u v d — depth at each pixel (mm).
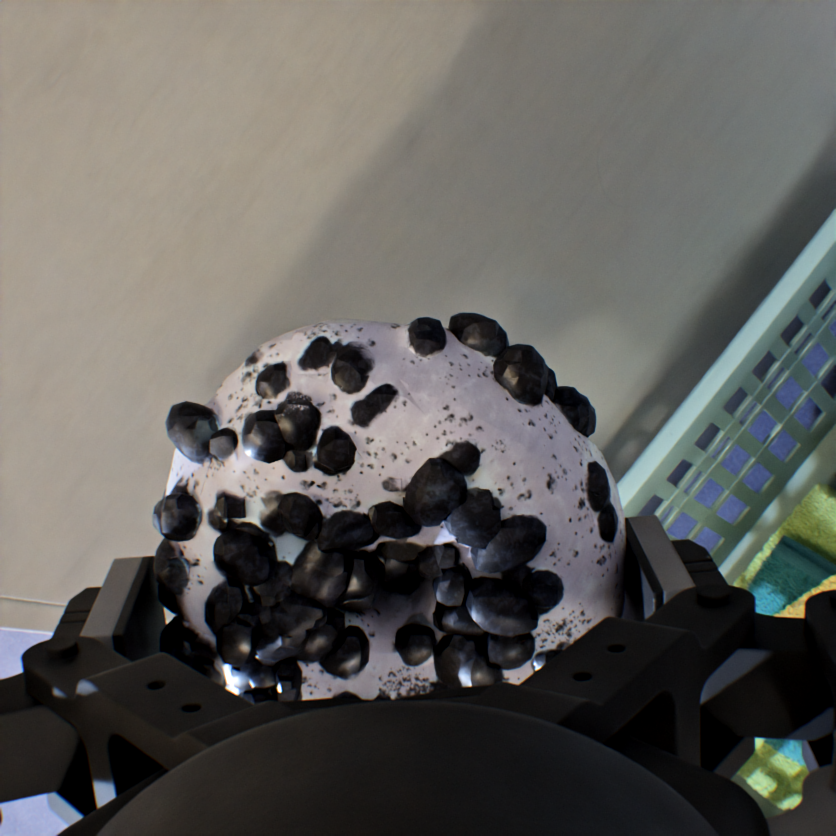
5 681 216
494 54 686
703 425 1105
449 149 710
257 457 224
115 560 252
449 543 231
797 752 1184
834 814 169
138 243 586
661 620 209
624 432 1144
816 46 952
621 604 245
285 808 118
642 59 792
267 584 231
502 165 756
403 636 240
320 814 116
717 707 213
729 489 1215
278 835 114
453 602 233
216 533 231
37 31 478
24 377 585
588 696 177
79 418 629
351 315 741
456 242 771
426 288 779
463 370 230
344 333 231
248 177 611
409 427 224
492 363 233
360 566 234
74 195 541
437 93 672
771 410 1177
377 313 758
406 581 256
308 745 128
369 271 727
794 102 984
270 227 644
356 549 233
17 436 605
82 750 212
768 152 1005
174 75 540
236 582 232
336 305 724
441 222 747
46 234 543
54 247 551
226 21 542
